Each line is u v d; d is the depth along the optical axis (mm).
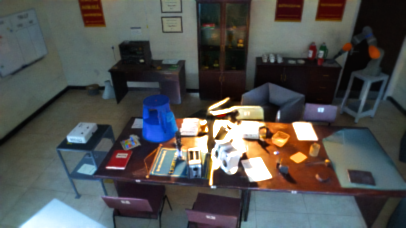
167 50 5114
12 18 4157
